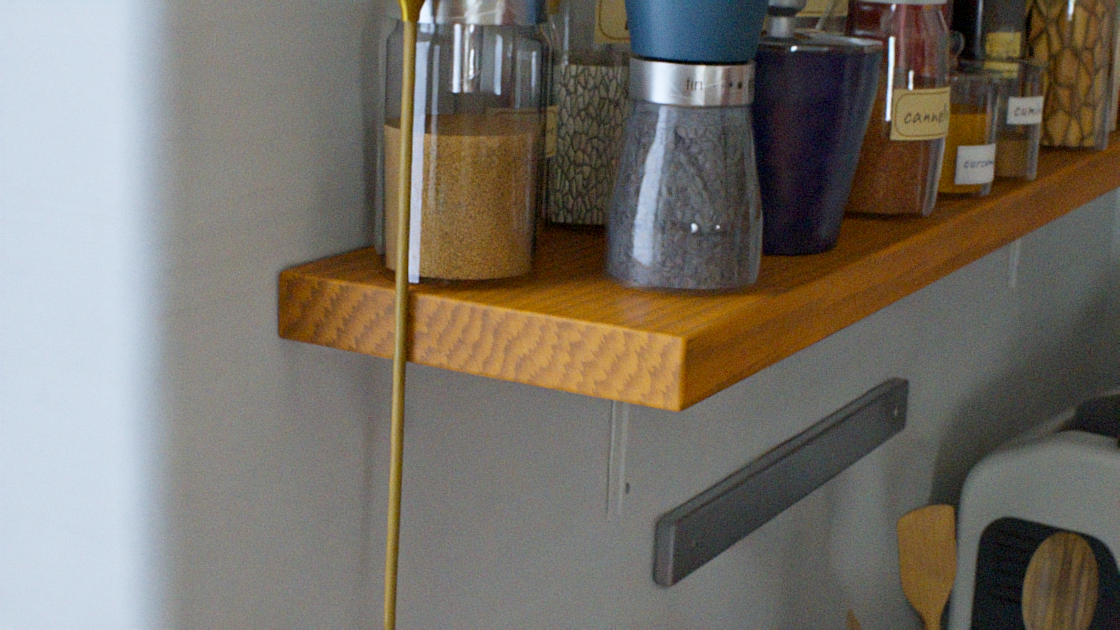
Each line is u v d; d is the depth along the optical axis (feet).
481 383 3.468
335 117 2.979
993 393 6.265
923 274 3.417
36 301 2.786
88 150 2.688
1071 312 6.993
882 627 5.619
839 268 3.075
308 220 2.956
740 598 4.652
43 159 2.734
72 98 2.687
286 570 3.033
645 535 4.144
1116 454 5.286
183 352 2.745
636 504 4.085
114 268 2.698
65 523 2.830
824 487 5.039
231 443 2.868
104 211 2.691
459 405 3.414
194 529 2.820
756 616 4.758
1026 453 5.419
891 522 5.552
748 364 2.798
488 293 2.804
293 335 2.900
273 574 3.004
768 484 4.566
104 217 2.692
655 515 4.173
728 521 4.390
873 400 5.139
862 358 5.149
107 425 2.754
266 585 2.992
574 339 2.681
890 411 5.250
